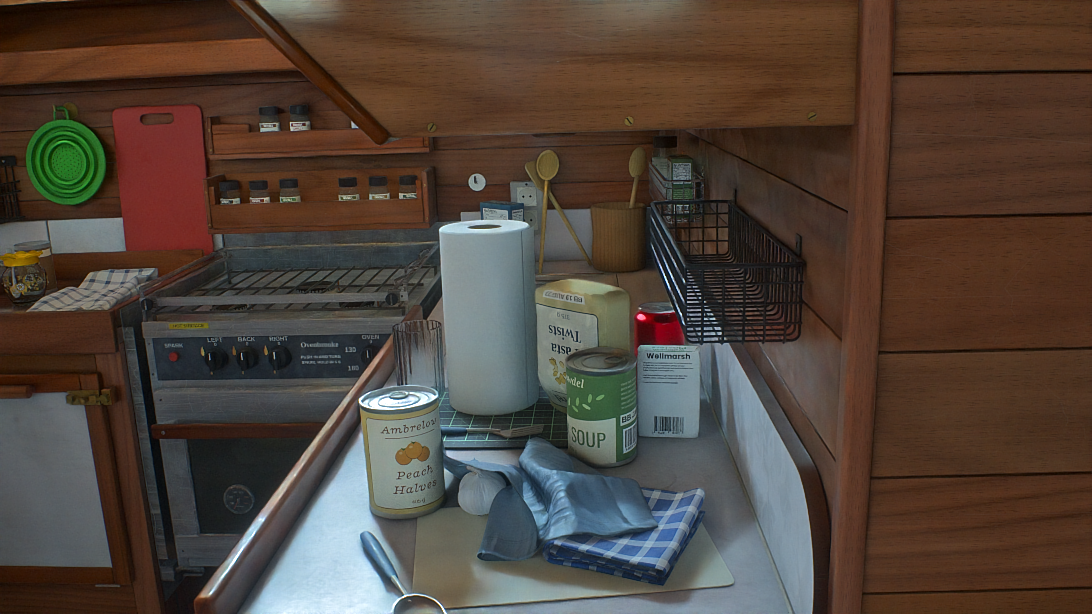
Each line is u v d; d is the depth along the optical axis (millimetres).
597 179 2162
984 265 584
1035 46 550
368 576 808
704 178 1328
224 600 732
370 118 580
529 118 578
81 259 2167
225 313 1811
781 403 836
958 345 598
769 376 890
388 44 571
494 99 576
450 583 790
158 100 2159
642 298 1800
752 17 558
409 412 889
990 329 594
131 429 1755
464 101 577
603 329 1069
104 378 1732
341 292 1853
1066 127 561
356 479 1011
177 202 2194
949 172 571
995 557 634
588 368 1007
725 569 797
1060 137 563
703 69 567
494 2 562
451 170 2171
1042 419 608
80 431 1744
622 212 2007
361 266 2233
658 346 1092
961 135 565
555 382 1130
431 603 749
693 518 848
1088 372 599
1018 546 631
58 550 1810
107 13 2110
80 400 1693
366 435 906
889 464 620
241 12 567
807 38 559
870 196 571
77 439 1748
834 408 654
